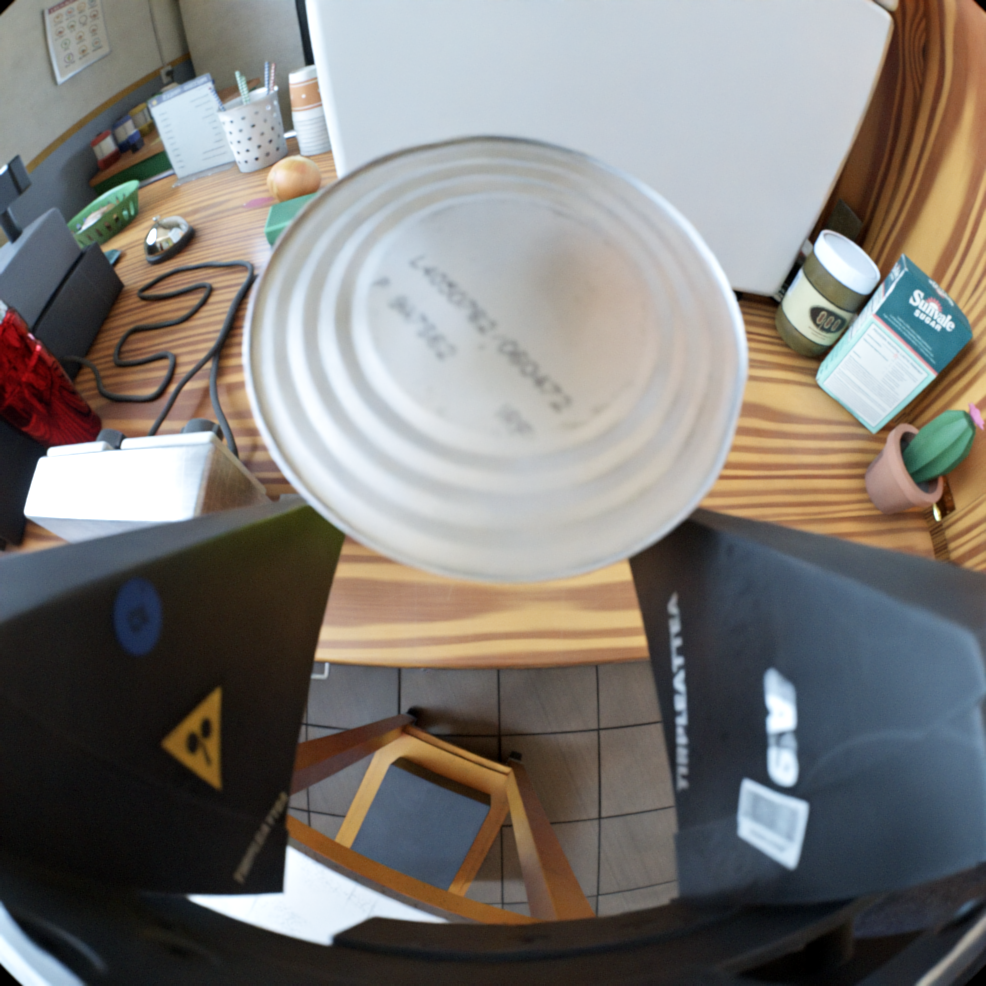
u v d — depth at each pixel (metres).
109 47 0.454
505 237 0.061
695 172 0.267
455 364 0.058
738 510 0.323
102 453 0.225
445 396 0.057
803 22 0.113
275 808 0.055
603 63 0.193
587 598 0.296
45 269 0.286
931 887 0.349
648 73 0.195
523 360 0.059
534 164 0.065
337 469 0.055
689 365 0.062
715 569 0.061
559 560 0.056
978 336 0.216
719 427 0.061
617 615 0.291
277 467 0.333
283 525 0.073
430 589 0.297
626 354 0.060
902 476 0.274
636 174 0.278
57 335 0.331
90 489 0.214
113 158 0.771
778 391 0.373
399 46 0.181
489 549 0.055
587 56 0.189
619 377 0.060
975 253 0.182
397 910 0.177
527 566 0.056
